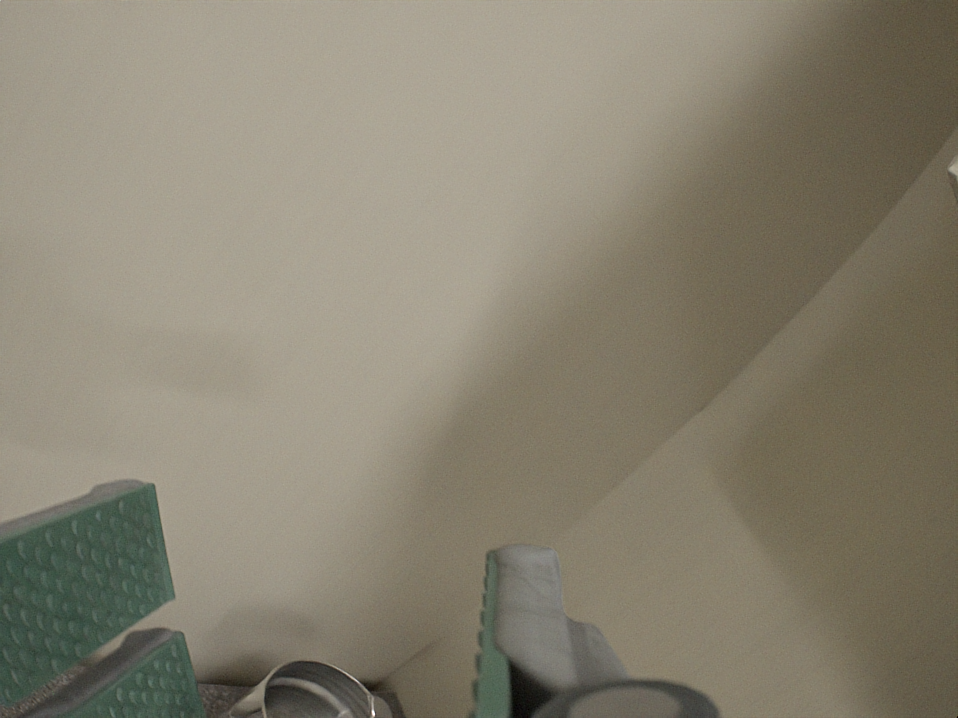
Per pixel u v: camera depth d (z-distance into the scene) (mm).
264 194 295
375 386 395
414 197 325
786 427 487
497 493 511
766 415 501
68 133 242
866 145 413
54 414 324
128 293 300
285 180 295
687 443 539
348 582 522
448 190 329
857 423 450
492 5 274
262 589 489
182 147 267
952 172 150
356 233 326
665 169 367
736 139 371
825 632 415
